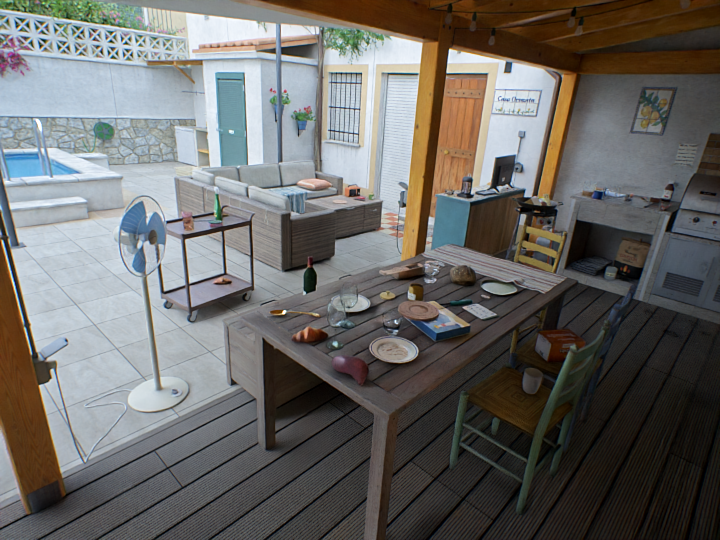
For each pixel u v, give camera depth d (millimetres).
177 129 10348
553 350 2307
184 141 10232
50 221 5574
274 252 4420
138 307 3599
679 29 3745
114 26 9829
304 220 4437
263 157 7248
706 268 3890
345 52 7046
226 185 5029
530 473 1875
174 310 3585
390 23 2505
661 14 3179
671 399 2838
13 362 1632
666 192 4432
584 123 4896
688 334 3701
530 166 5415
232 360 2615
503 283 2510
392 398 1503
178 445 2237
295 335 1812
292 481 2080
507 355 3221
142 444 2232
